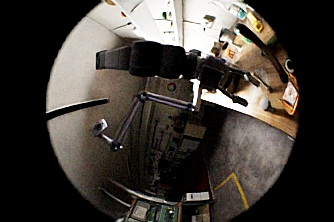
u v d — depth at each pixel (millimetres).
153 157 3564
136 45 84
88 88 602
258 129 611
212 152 1631
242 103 115
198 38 658
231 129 1262
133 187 2570
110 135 1233
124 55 107
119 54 106
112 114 1239
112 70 944
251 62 185
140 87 2111
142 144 2918
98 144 880
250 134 741
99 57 131
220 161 1183
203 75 83
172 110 3023
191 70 97
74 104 389
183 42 835
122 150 1743
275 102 84
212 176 1140
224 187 652
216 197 608
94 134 208
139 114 2528
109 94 1054
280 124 56
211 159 1529
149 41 83
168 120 3116
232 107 321
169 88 2888
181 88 2848
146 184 4148
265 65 109
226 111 1623
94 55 496
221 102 448
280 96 63
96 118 843
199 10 249
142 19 325
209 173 1299
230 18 197
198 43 762
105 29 393
